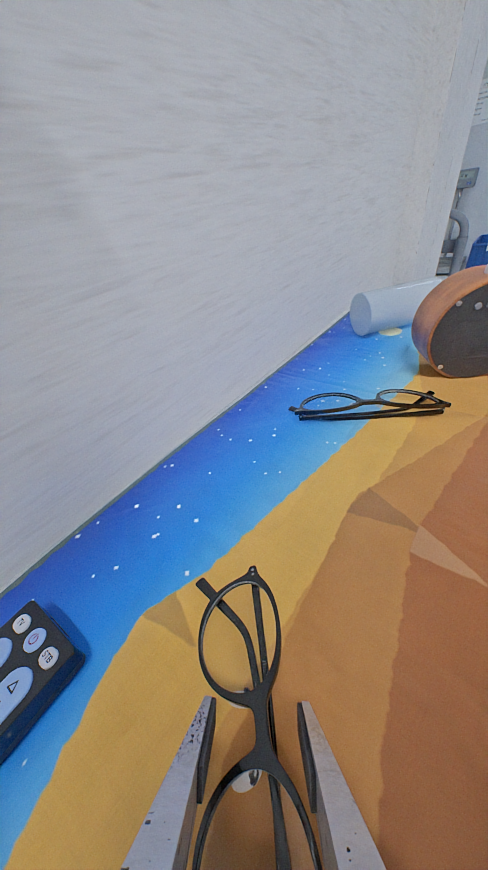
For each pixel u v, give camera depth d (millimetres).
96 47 167
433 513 203
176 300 255
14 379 181
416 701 133
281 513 220
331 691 140
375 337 429
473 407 280
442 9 475
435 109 533
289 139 305
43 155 162
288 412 317
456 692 134
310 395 337
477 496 208
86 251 191
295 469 252
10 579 211
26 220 165
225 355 324
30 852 115
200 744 107
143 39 183
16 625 164
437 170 599
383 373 350
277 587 180
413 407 265
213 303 289
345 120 372
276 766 110
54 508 224
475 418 269
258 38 244
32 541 218
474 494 209
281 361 416
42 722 146
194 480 259
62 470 220
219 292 291
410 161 580
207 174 243
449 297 282
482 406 280
